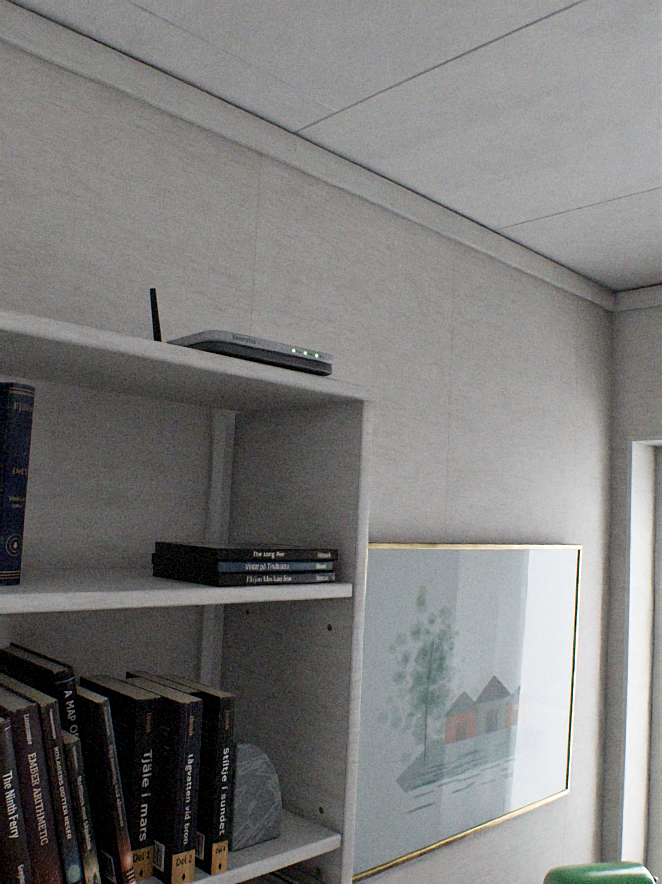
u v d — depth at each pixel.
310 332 1.377
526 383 1.854
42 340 0.752
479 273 1.738
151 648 1.135
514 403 1.815
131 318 1.133
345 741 1.010
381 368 1.501
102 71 1.097
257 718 1.138
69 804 0.751
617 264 1.947
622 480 2.111
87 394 1.081
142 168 1.153
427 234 1.615
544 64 1.107
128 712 0.856
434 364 1.614
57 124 1.062
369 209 1.495
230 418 1.250
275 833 0.967
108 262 1.110
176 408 1.180
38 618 1.020
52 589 0.775
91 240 1.093
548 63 1.104
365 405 1.050
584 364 2.054
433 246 1.627
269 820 0.961
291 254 1.353
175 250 1.189
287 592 0.948
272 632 1.133
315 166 1.382
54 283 1.053
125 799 0.844
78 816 0.755
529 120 1.268
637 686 2.076
